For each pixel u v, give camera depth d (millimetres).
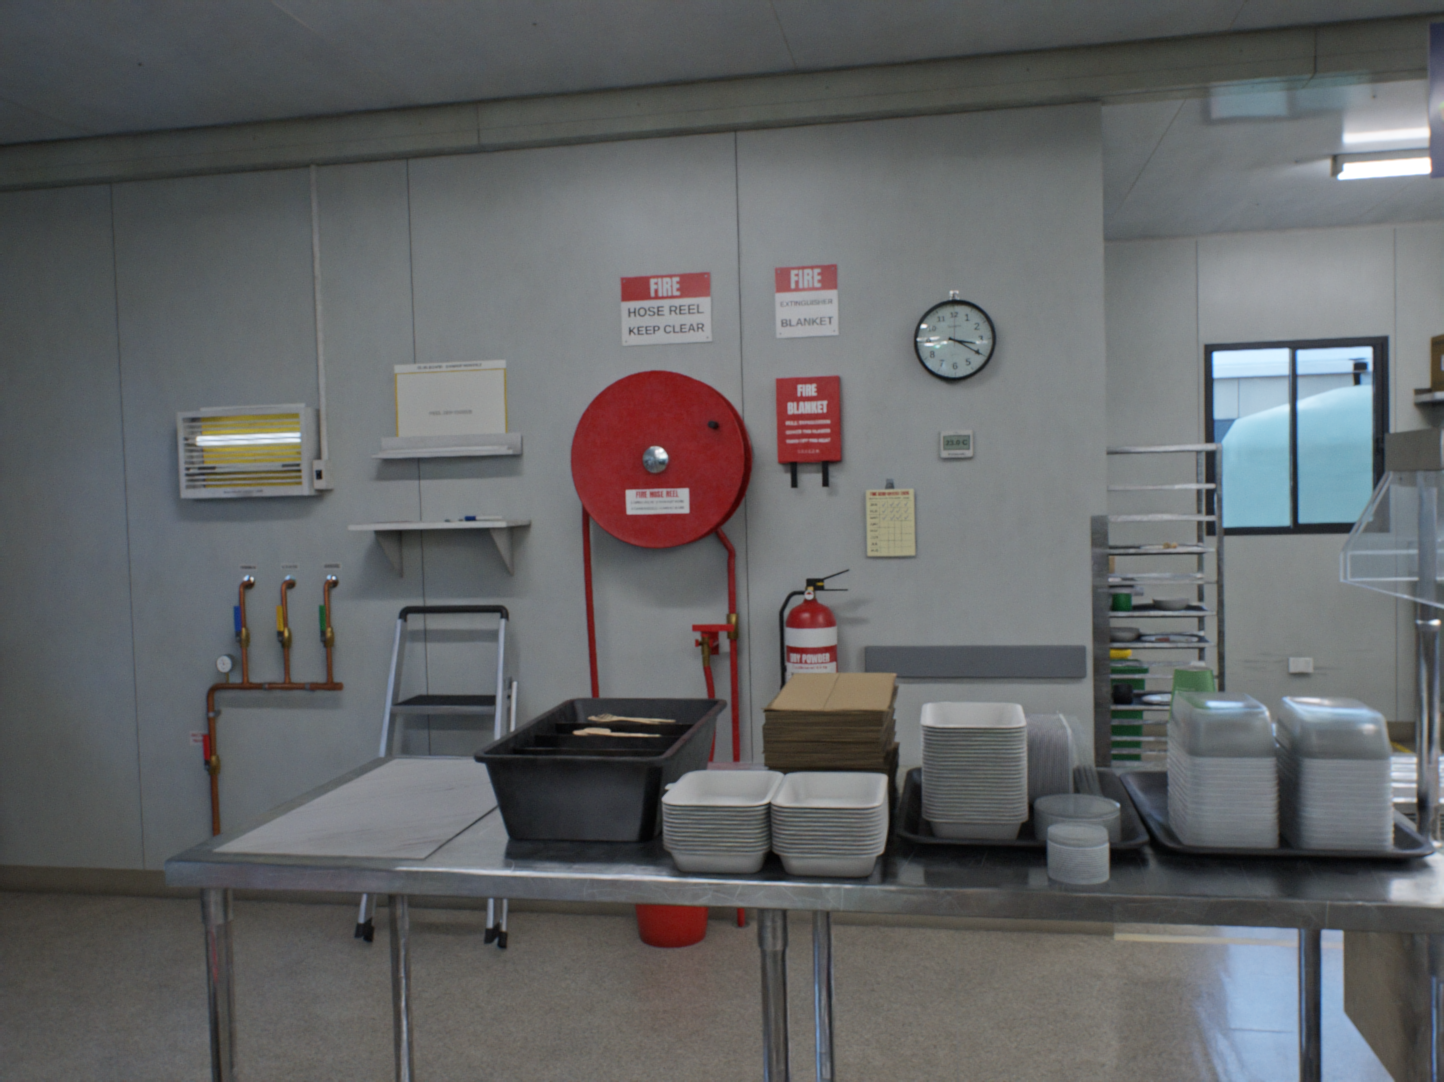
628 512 3846
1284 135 4649
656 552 4039
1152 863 1672
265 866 1783
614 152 4002
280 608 4210
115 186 4346
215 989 1843
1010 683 3845
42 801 4521
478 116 3993
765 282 3930
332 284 4209
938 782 1775
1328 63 3512
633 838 1831
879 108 3754
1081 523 3782
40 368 4437
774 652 3981
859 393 3890
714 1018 3303
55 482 4448
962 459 3840
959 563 3857
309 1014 3401
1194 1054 3022
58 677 4484
